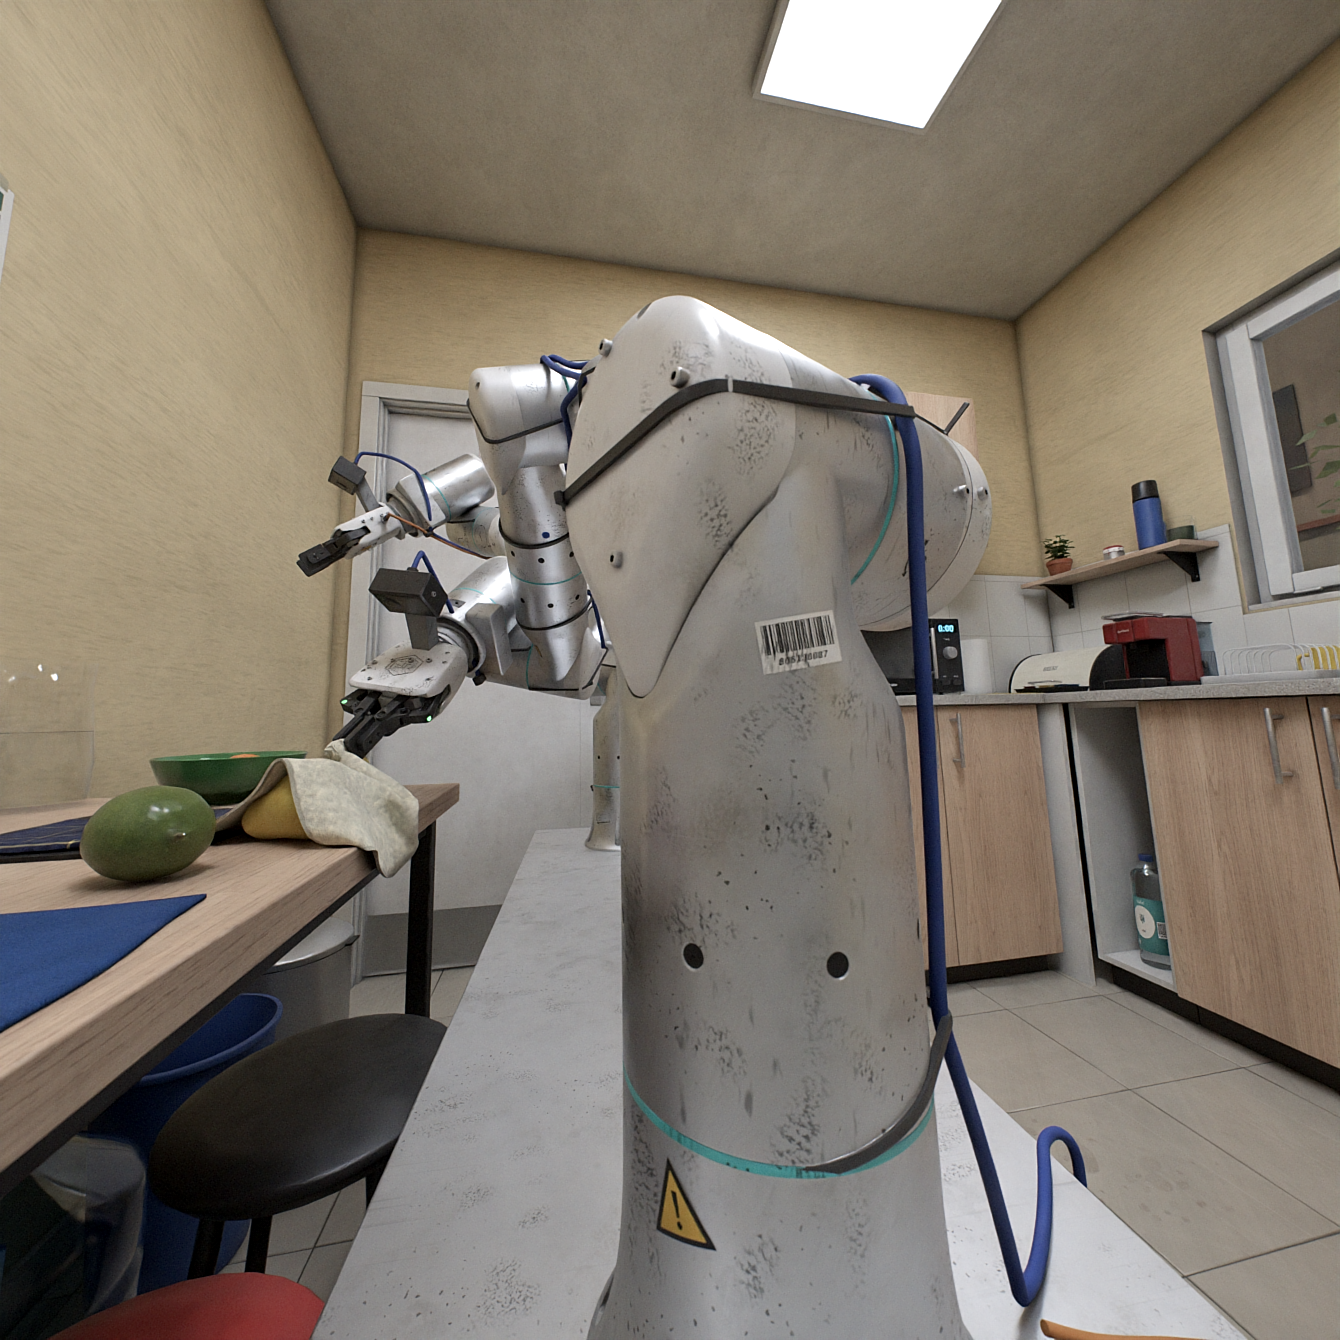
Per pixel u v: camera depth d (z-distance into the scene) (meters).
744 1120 0.164
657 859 0.190
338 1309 0.233
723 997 0.170
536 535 0.622
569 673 0.782
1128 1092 1.167
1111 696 1.536
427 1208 0.281
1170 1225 0.867
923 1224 0.169
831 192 1.933
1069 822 1.684
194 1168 0.473
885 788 0.185
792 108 1.662
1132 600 2.047
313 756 1.681
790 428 0.183
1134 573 2.040
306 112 1.619
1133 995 1.558
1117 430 2.113
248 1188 0.456
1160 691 1.410
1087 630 2.221
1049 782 1.753
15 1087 0.160
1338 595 1.512
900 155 1.809
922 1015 0.186
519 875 0.876
